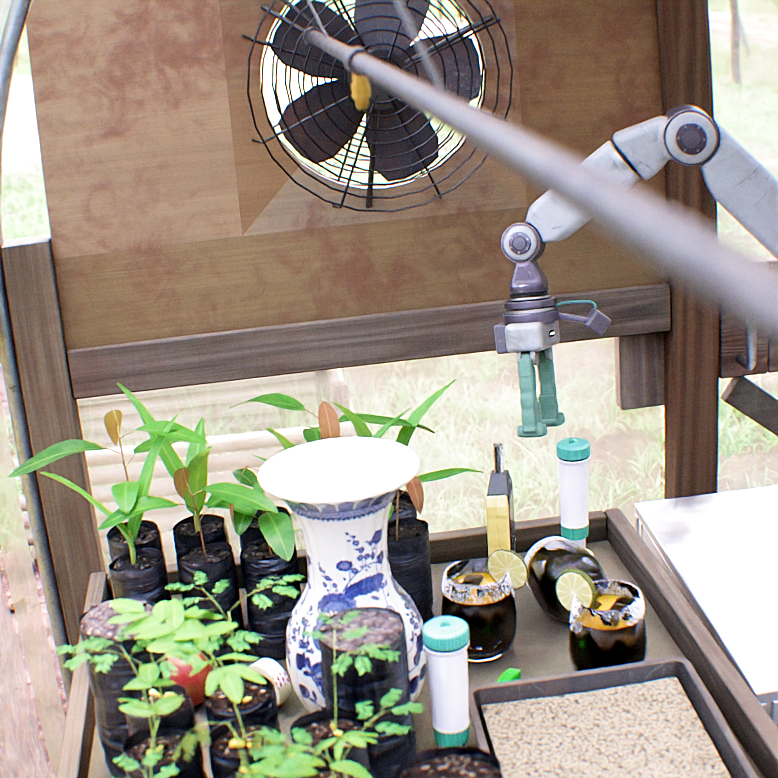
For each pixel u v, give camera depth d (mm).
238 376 1800
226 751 1117
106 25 1641
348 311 1802
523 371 1535
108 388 1784
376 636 1193
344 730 1137
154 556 1530
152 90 1676
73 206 1711
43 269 1717
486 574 1515
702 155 1464
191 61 1670
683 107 1478
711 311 1847
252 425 4685
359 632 1201
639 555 1627
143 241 1738
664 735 1222
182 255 1750
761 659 1424
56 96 1662
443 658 1211
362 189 1751
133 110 1681
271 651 1520
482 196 1773
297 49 1688
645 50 1733
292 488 1312
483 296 1818
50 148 1683
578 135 1761
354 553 1273
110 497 3656
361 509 1240
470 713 1271
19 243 1708
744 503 1833
